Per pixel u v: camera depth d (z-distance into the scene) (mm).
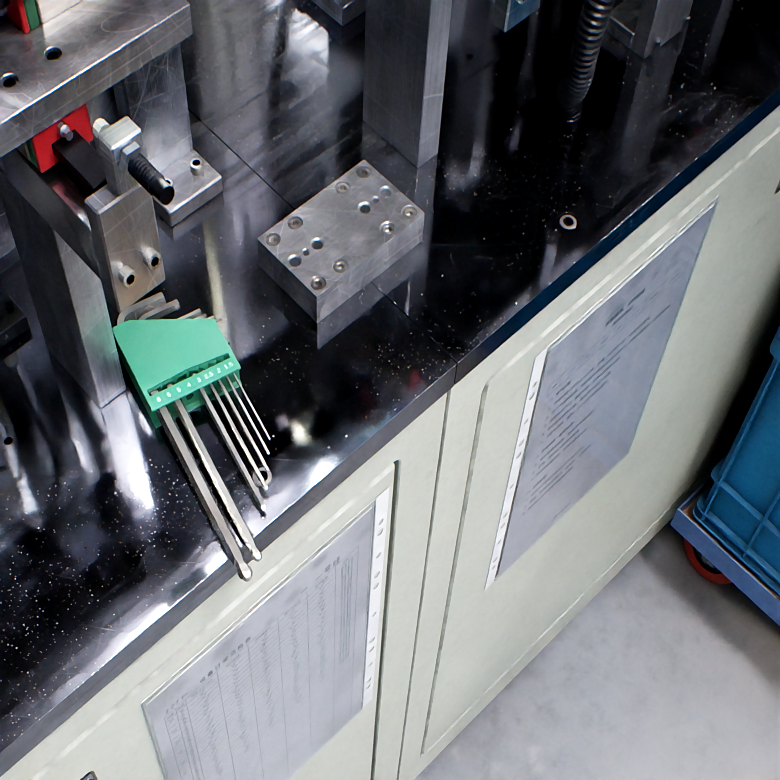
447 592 999
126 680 654
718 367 1207
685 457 1359
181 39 531
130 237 519
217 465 672
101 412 688
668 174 780
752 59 832
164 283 733
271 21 845
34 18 509
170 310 707
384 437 696
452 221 759
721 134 798
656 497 1379
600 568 1396
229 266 740
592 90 816
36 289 654
